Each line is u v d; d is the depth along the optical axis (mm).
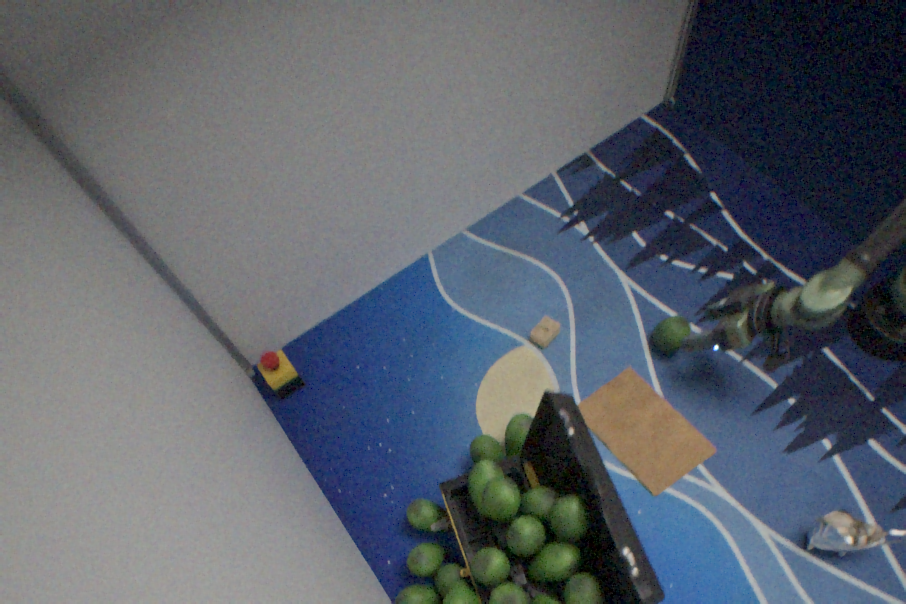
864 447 809
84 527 187
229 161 699
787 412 841
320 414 961
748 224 947
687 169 998
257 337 961
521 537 640
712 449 836
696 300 919
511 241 1009
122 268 540
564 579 706
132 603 185
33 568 151
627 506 835
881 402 824
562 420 593
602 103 969
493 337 955
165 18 555
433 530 790
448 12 702
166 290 723
